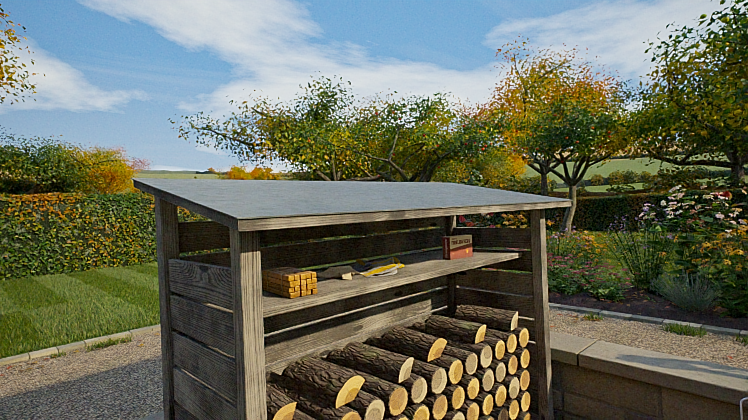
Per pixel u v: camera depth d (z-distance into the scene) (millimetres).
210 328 1108
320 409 1277
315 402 1311
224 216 876
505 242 2114
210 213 924
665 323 3875
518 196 1896
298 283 1222
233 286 972
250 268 958
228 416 1050
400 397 1390
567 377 2046
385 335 1973
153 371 3252
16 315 5384
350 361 1566
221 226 1462
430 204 1314
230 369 1033
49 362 3597
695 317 3995
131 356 3625
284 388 1429
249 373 954
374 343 1867
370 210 1076
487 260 1834
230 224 858
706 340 3461
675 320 3992
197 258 1404
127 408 2660
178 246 1333
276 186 1436
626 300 4611
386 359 1480
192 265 1177
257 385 967
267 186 1411
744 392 1576
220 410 1081
